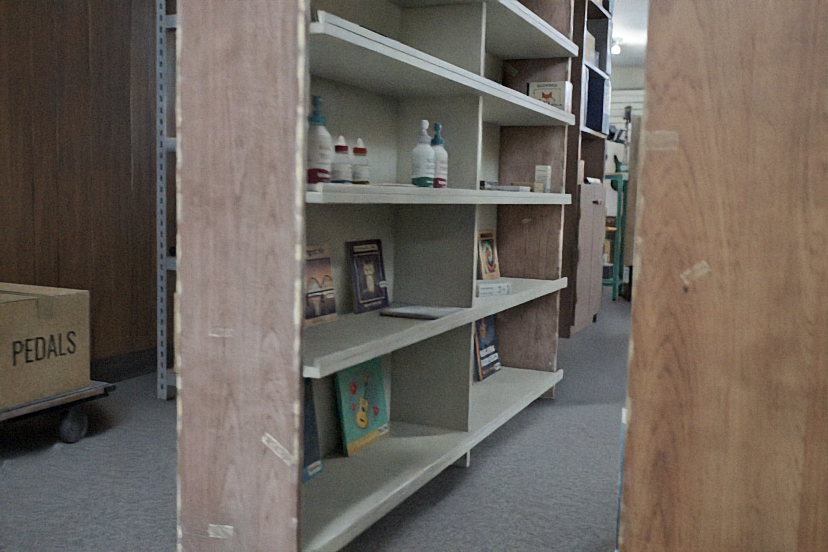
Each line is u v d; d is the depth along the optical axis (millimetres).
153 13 3204
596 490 2118
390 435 2206
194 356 1506
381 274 2193
